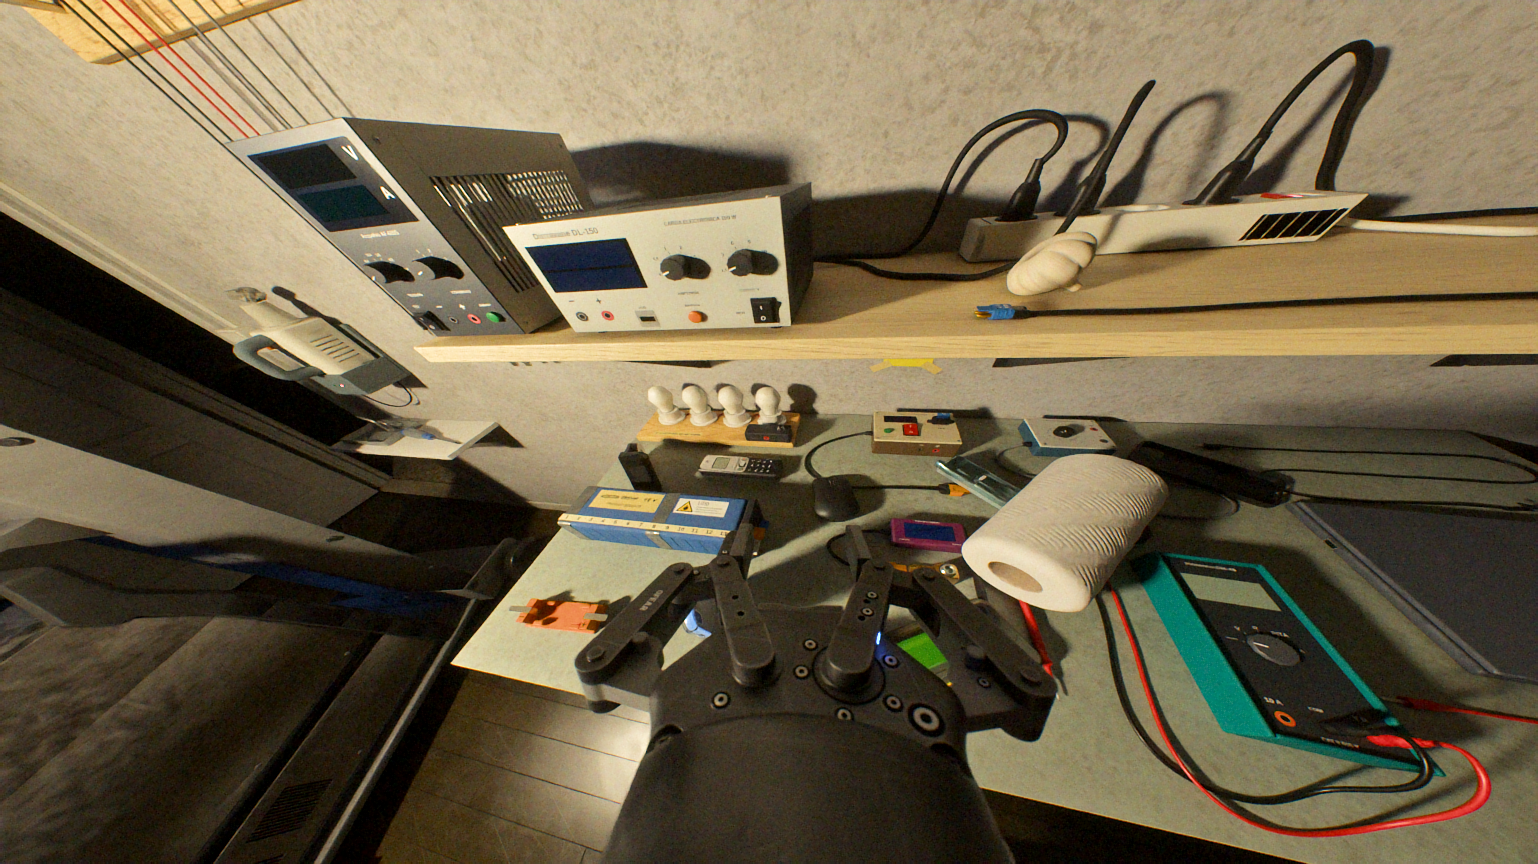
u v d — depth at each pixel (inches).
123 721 20.39
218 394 51.48
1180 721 11.47
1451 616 12.34
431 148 9.17
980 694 3.72
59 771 18.46
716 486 22.36
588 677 3.91
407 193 8.76
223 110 16.44
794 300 10.38
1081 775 10.74
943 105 12.52
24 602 19.06
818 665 3.90
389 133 8.34
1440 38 9.86
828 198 15.48
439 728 36.48
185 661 22.76
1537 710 10.84
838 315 11.16
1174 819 9.88
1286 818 9.70
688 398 24.32
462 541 56.64
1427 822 8.71
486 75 13.85
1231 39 10.42
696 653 4.12
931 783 2.28
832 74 12.32
